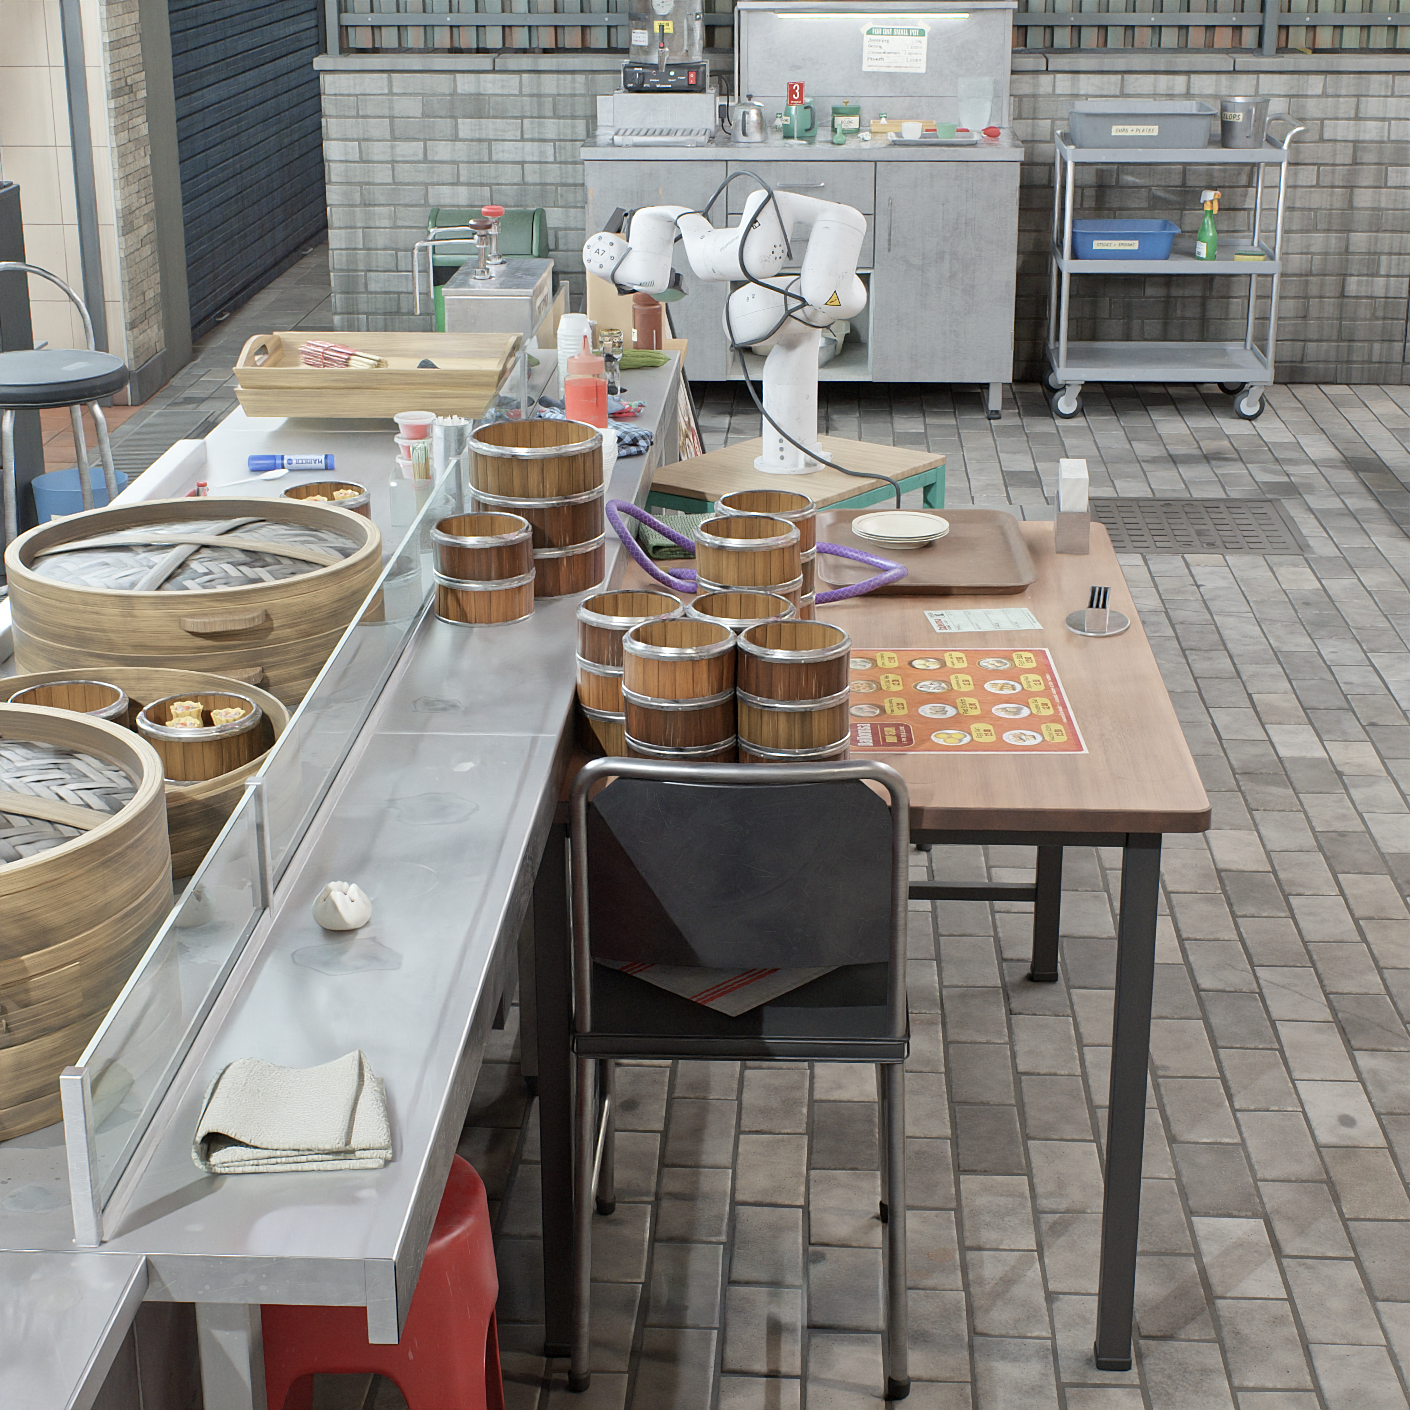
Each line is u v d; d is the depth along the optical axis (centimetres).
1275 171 848.0
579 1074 299.9
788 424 435.6
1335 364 868.7
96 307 834.3
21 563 297.0
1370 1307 326.5
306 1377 288.5
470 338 447.1
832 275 400.5
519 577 322.3
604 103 846.7
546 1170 307.9
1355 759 519.5
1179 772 294.4
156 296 867.8
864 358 842.3
